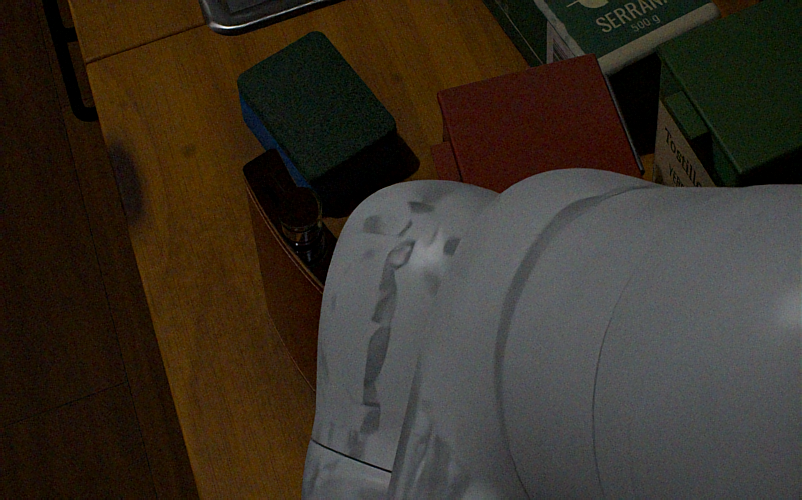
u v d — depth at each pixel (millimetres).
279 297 863
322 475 480
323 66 988
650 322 294
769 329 264
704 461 270
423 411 394
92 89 1038
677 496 278
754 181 786
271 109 971
